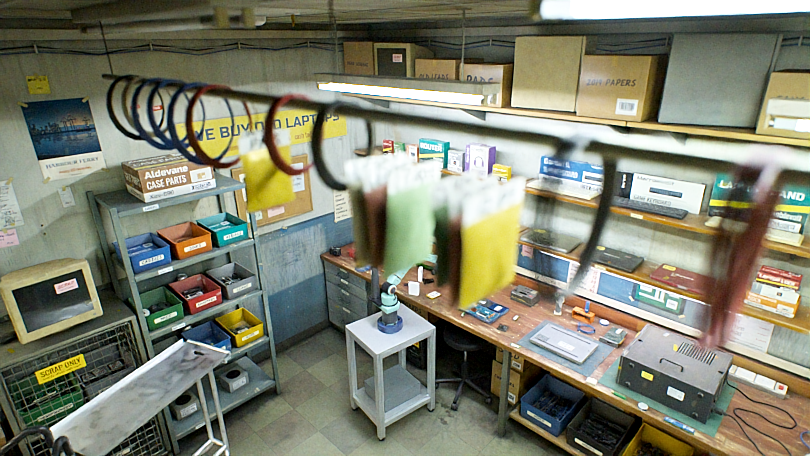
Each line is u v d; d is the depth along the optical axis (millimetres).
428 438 3140
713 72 2081
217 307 3011
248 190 1090
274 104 941
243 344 3257
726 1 628
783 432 2193
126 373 2739
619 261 2726
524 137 599
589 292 3114
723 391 2448
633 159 514
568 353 2720
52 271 2330
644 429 2865
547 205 522
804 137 1880
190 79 2967
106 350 2947
